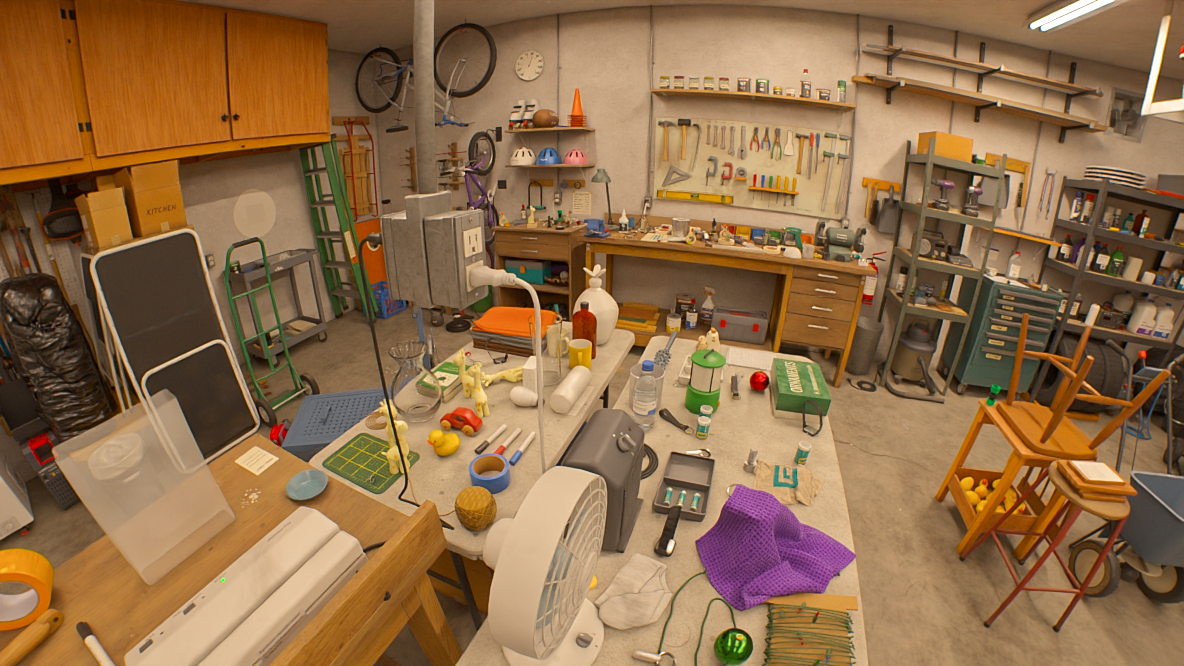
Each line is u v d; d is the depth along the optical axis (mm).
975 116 2112
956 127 2220
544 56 3187
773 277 3230
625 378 2935
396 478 960
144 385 1516
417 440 1111
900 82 2081
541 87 3307
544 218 3768
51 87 1041
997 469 1737
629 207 3457
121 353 1421
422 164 431
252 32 1967
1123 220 1802
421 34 372
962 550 1295
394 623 549
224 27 1795
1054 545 832
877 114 2448
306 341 3461
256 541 556
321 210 3505
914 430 2192
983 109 2075
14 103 922
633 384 1232
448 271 450
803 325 2687
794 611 586
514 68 3314
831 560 707
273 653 367
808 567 690
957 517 1500
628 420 836
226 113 1999
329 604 419
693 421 1206
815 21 2351
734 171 3023
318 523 530
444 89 3228
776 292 3147
